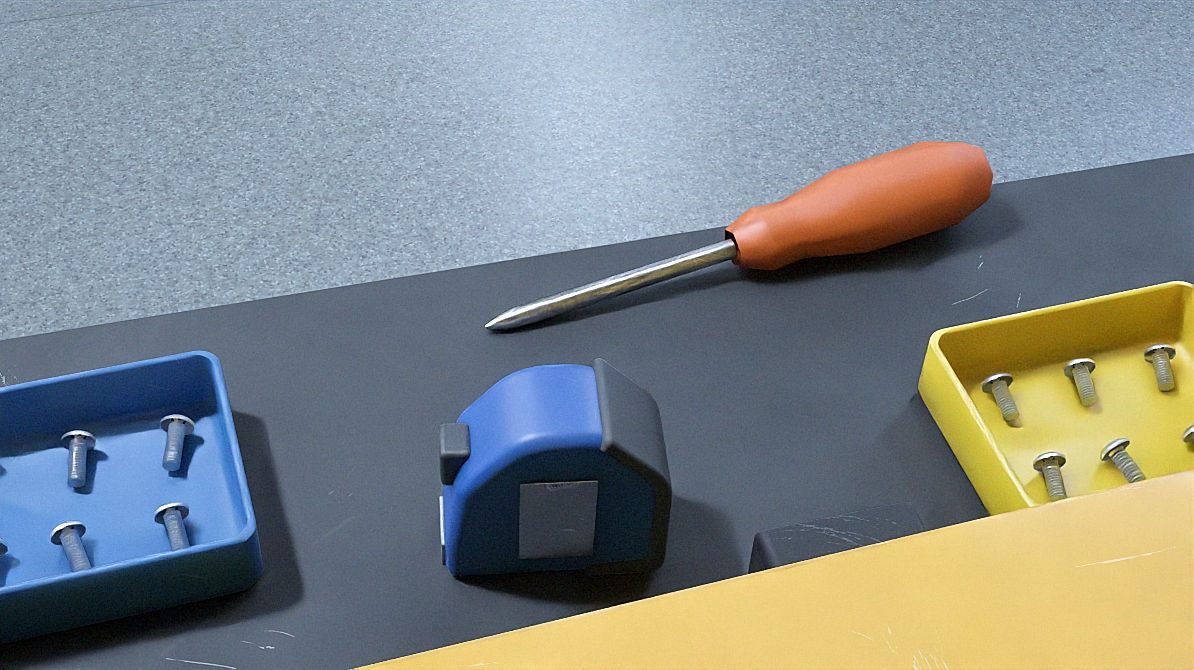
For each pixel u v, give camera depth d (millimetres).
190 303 1869
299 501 584
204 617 550
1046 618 422
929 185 667
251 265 1914
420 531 578
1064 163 2101
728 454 607
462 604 558
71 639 542
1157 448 614
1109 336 646
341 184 2013
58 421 592
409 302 651
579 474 530
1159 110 2183
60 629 540
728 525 585
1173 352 638
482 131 2091
